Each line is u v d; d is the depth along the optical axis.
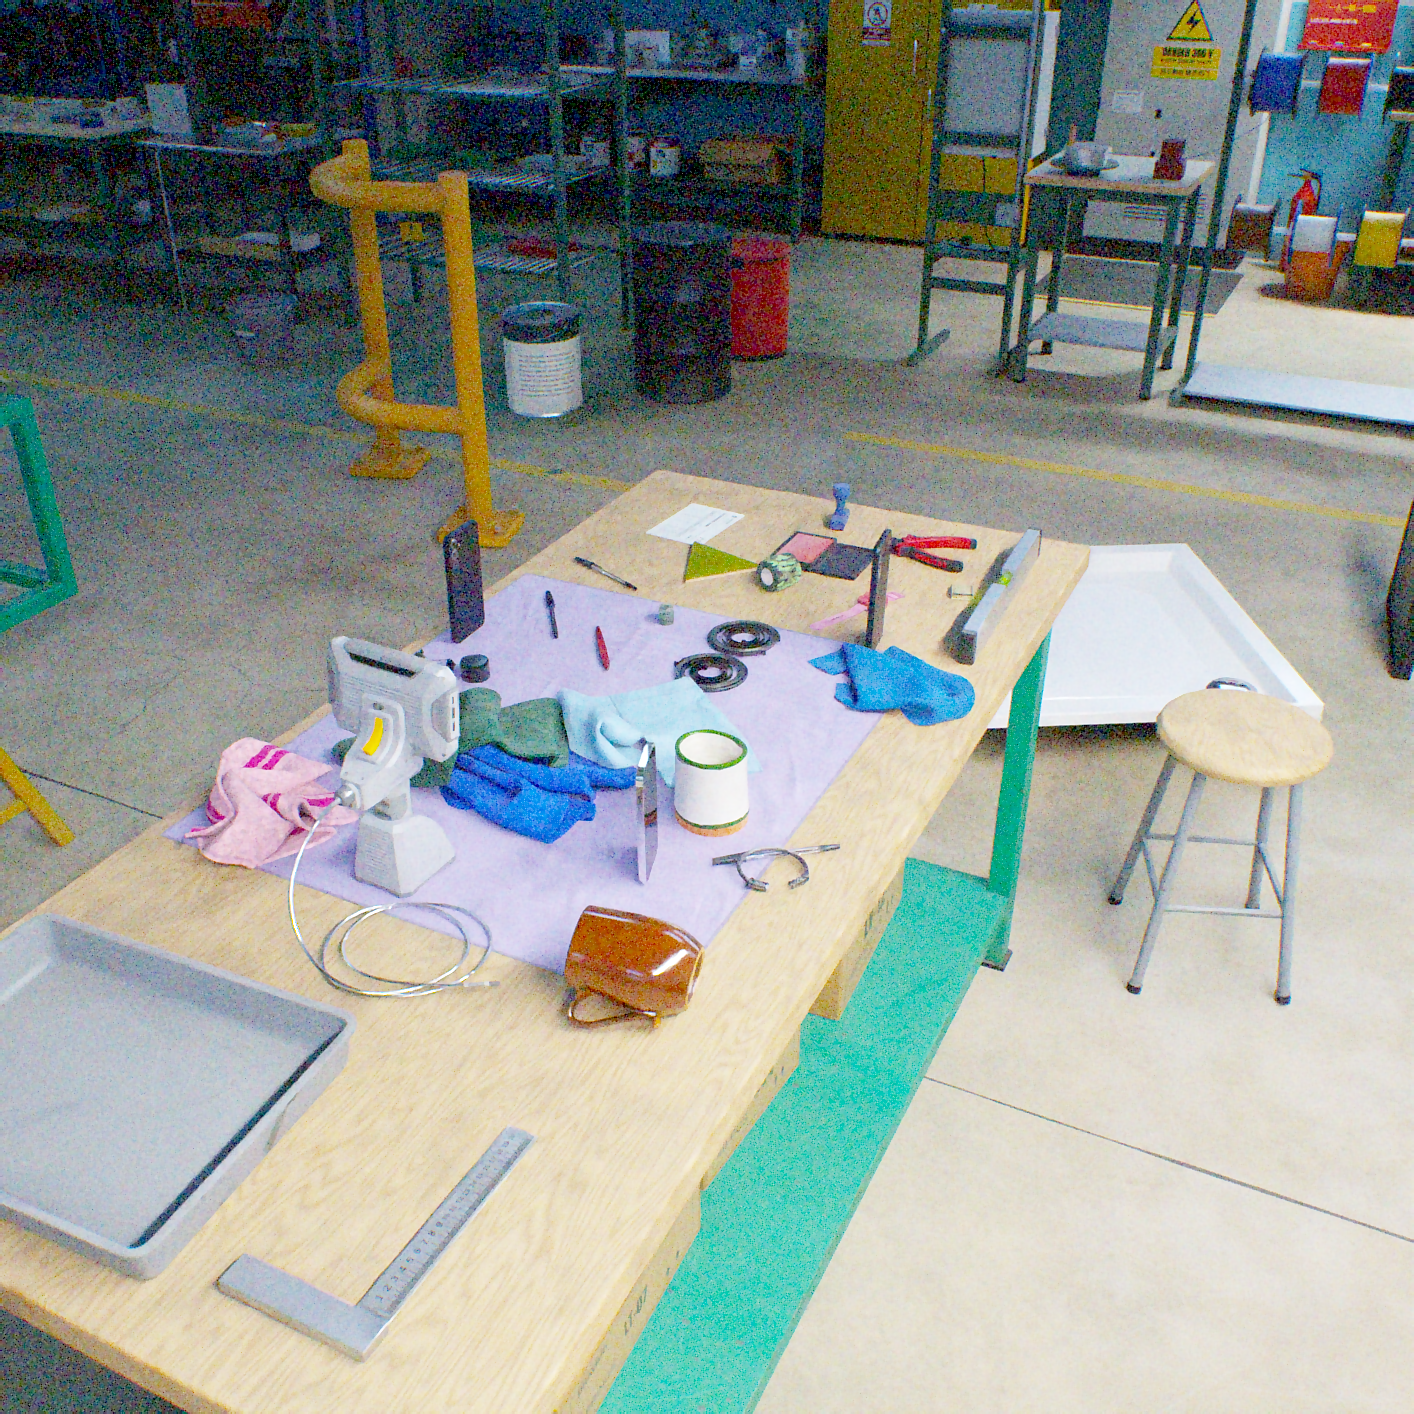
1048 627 2.138
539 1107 1.287
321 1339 1.080
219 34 9.278
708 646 2.036
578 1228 1.172
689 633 2.071
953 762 1.776
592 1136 1.257
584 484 4.861
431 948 1.478
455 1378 1.056
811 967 1.446
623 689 1.934
